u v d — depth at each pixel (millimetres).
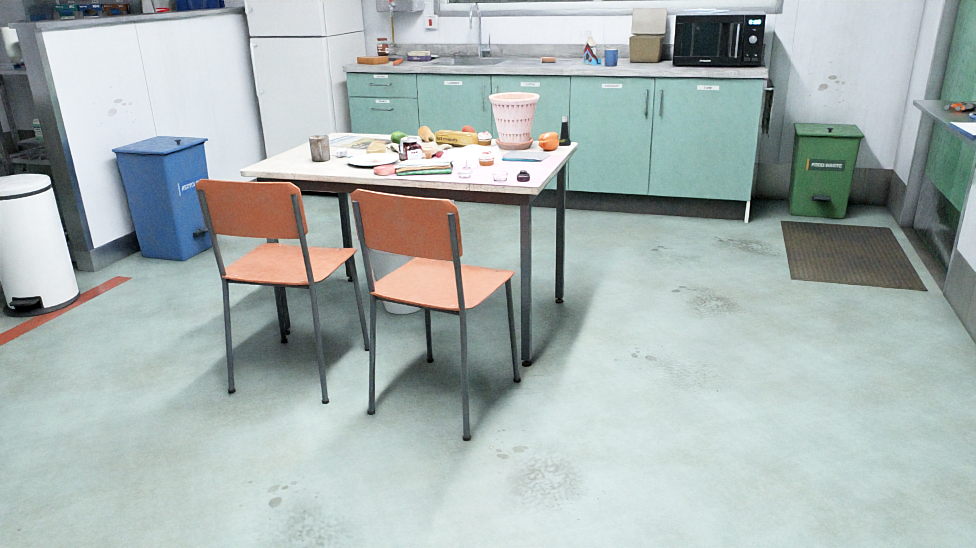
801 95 4599
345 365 2912
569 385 2732
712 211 4519
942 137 3865
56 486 2248
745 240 4153
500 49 5032
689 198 4531
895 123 4502
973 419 2468
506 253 4047
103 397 2728
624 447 2367
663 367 2840
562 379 2773
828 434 2407
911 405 2555
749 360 2876
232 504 2152
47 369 2938
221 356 3006
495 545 1973
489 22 5003
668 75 4217
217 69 4734
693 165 4382
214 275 3842
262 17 4801
